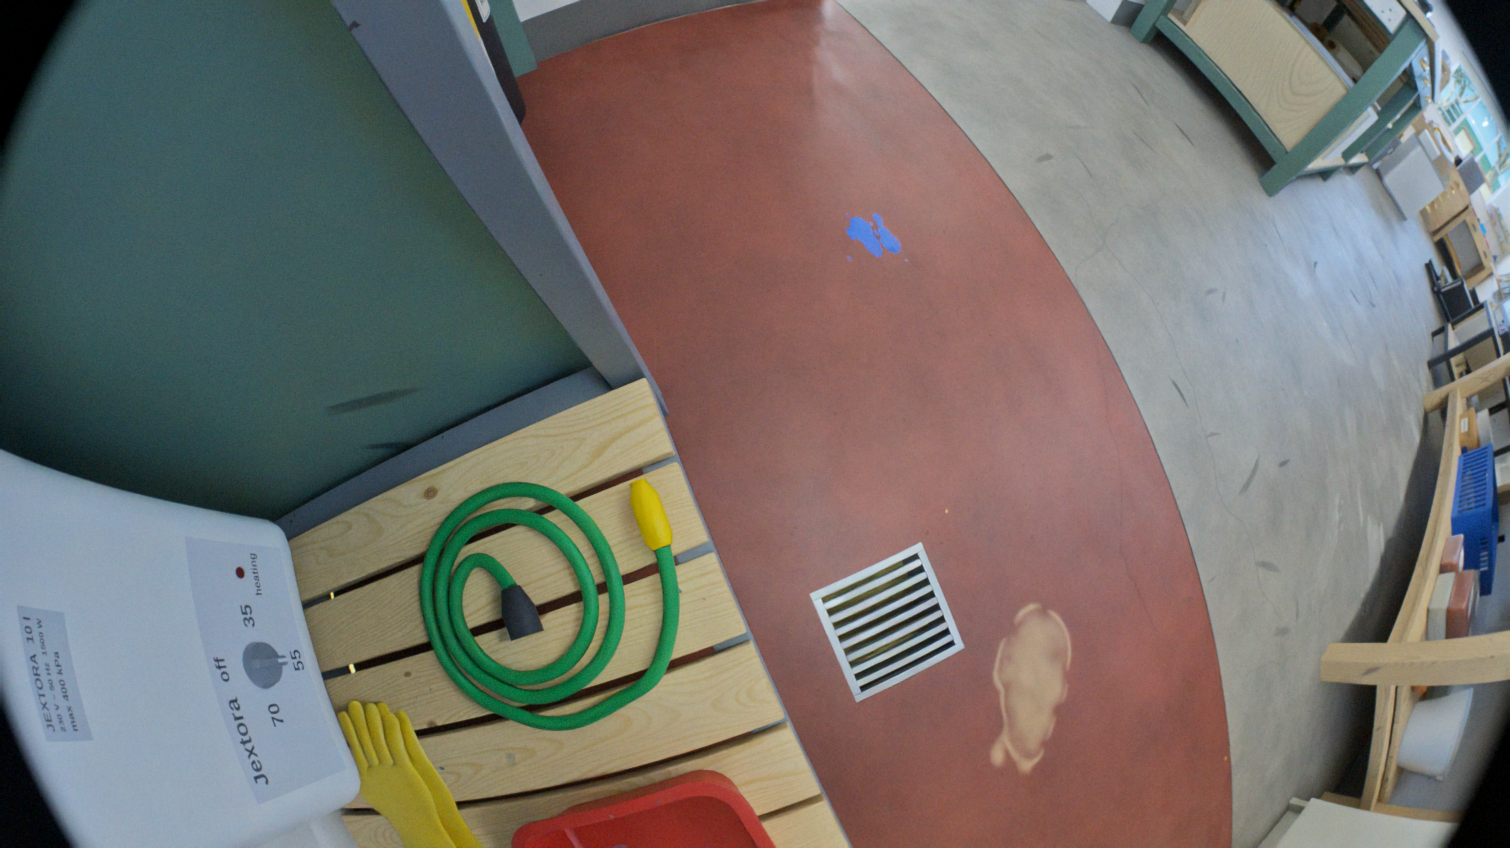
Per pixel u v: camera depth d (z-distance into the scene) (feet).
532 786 1.170
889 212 2.277
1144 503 1.929
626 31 2.694
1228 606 1.782
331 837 0.962
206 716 0.455
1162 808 1.504
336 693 1.195
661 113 2.444
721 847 1.129
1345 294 2.417
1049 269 2.225
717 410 2.016
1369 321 2.375
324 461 1.342
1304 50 1.401
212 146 0.338
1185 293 2.239
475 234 0.885
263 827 0.429
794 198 2.286
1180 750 1.592
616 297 2.140
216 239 0.472
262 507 1.344
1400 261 2.869
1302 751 1.445
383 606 1.293
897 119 2.459
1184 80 2.961
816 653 1.785
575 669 1.277
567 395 1.547
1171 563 1.854
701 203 2.272
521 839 0.919
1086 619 1.802
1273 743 1.513
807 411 2.020
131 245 0.309
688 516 1.394
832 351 2.086
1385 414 2.108
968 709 1.718
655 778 1.198
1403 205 3.275
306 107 0.420
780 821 1.167
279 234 0.575
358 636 1.259
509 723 1.222
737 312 2.125
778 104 2.467
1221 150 2.689
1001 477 1.959
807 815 1.172
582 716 1.203
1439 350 2.516
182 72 0.197
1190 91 2.911
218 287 0.551
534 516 1.345
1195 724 1.624
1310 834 0.868
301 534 1.337
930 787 1.631
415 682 1.235
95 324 0.312
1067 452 1.989
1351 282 2.479
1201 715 1.634
